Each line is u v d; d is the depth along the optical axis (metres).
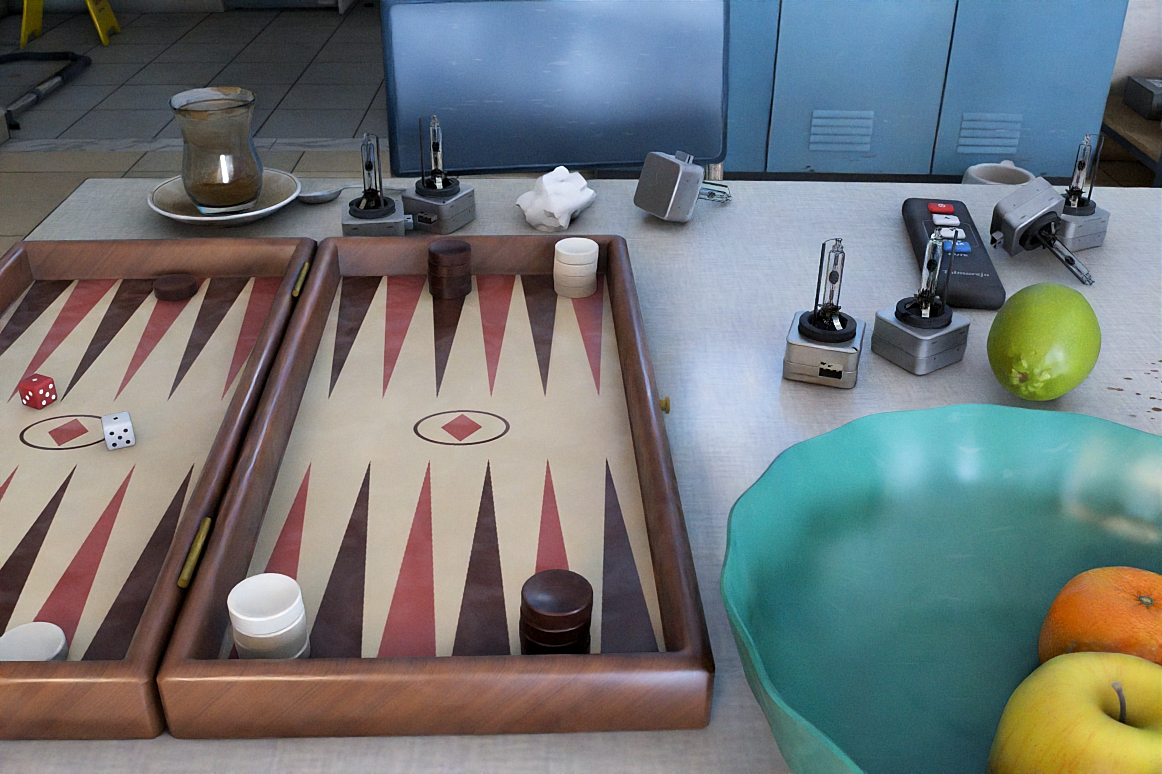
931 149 2.820
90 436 0.571
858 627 0.453
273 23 4.721
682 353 0.672
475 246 0.736
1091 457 0.475
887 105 2.764
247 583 0.429
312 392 0.612
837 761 0.318
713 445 0.586
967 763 0.399
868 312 0.723
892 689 0.430
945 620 0.464
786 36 2.680
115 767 0.399
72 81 3.938
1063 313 0.593
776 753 0.409
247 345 0.657
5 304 0.693
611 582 0.479
